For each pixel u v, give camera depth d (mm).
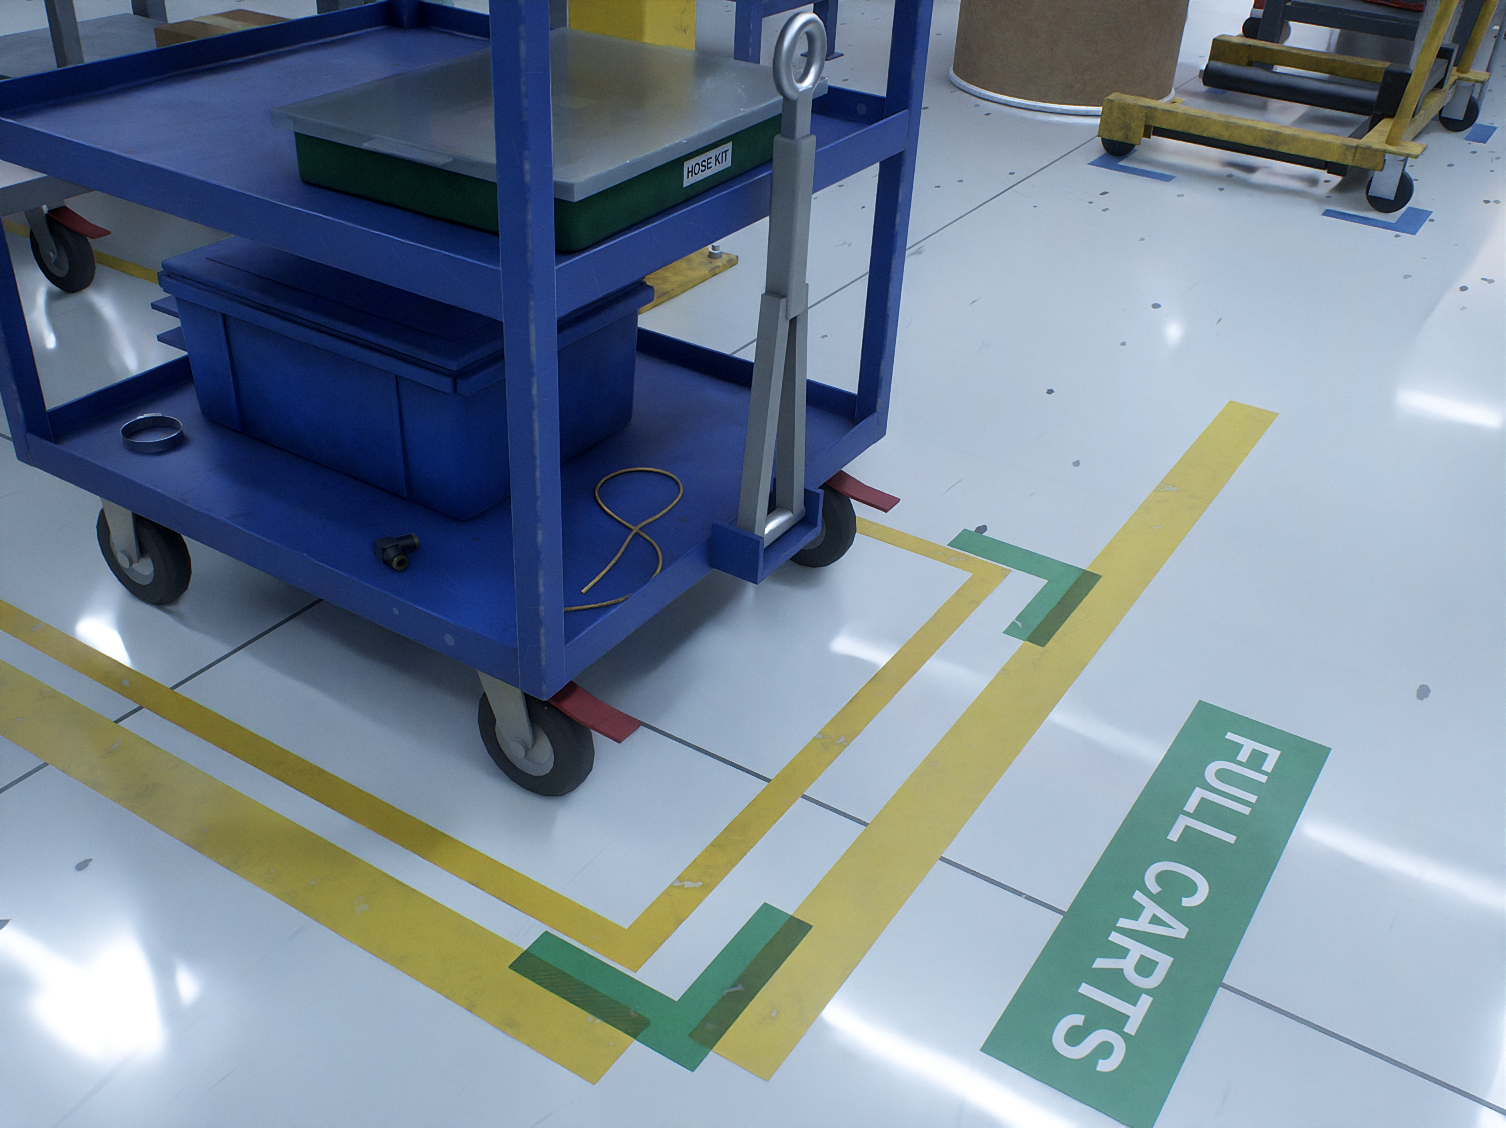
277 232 1163
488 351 1387
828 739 1481
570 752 1324
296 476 1522
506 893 1279
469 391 1363
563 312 1085
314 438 1523
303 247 1154
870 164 1434
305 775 1396
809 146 1227
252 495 1485
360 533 1434
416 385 1396
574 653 1257
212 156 1328
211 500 1472
